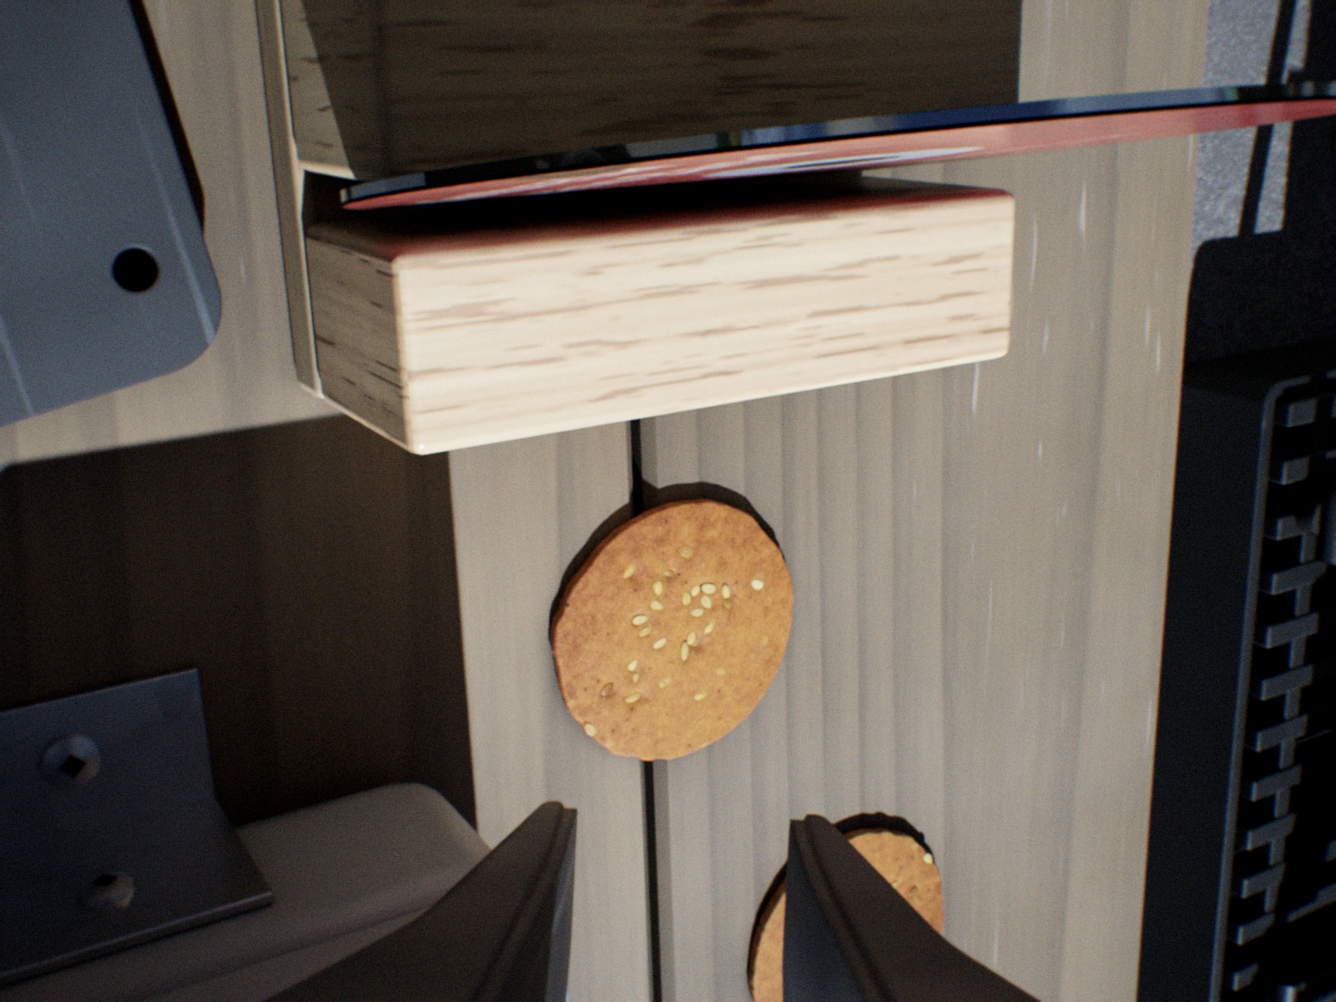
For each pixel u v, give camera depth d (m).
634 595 0.262
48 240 0.192
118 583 0.218
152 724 0.224
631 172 0.146
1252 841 1.466
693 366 0.201
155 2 0.202
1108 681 0.339
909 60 0.207
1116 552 0.329
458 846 0.219
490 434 0.188
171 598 0.223
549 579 0.256
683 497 0.266
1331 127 1.450
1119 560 0.331
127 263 0.208
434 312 0.180
